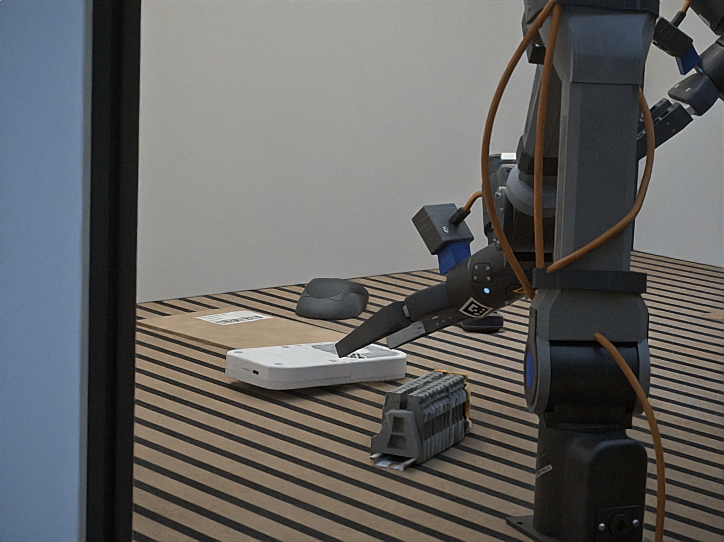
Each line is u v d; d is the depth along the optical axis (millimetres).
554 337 1287
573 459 1284
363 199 2344
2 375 992
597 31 1270
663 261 2586
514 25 2478
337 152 2303
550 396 1288
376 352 1808
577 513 1281
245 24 2176
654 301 2274
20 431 982
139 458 1487
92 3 904
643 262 2571
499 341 1999
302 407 1675
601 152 1272
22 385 976
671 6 2580
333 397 1717
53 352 949
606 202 1277
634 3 1276
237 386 1746
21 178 959
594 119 1269
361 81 2311
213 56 2152
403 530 1327
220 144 2179
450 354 1924
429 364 1873
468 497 1414
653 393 1783
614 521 1274
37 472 972
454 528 1336
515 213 1499
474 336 2021
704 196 2564
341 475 1461
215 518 1338
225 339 1935
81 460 941
